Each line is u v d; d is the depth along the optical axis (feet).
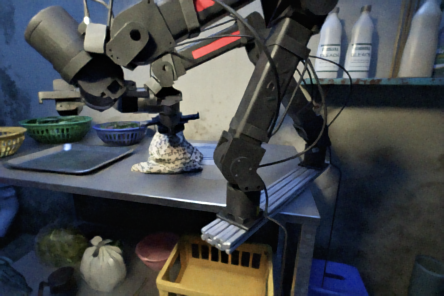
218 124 3.641
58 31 0.893
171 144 2.414
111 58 0.933
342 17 2.908
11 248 4.896
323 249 3.772
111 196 1.905
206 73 3.479
